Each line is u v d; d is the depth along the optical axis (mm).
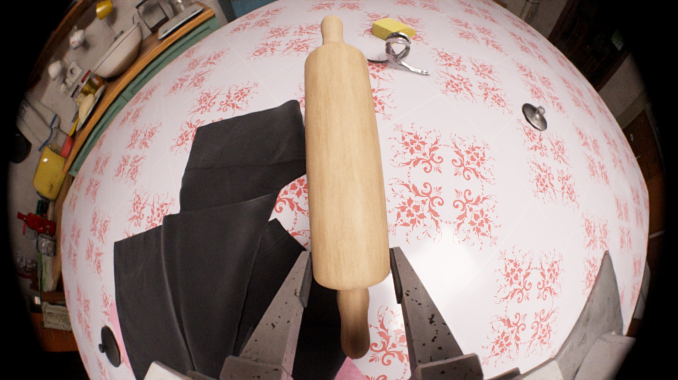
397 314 175
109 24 275
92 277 208
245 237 193
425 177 214
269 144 238
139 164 268
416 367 51
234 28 379
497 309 161
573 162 199
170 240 198
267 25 357
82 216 260
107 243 227
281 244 196
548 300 150
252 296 186
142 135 292
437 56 278
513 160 210
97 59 340
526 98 242
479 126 229
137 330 174
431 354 55
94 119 332
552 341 129
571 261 157
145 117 311
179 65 359
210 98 289
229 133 253
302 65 288
